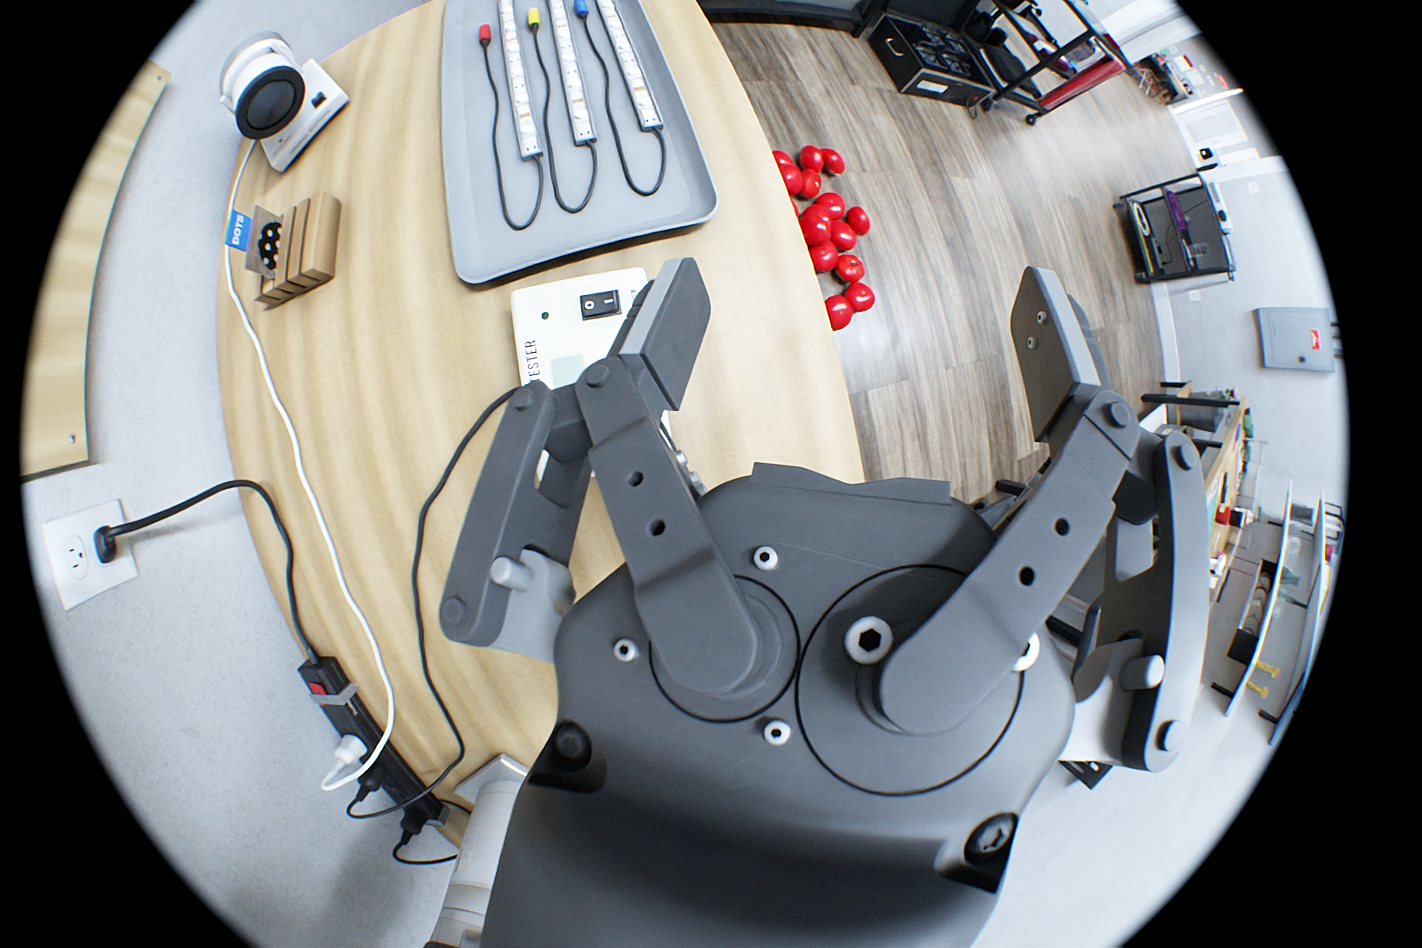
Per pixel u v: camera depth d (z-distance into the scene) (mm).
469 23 223
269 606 269
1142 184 1354
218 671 160
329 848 155
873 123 1129
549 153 256
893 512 52
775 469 63
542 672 307
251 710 179
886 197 1166
